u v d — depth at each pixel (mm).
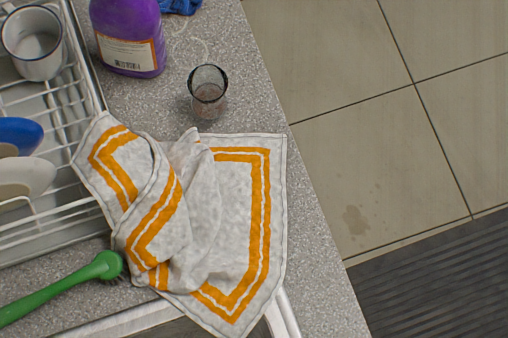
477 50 2892
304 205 1802
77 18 1895
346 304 1750
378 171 2785
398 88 2859
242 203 1774
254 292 1748
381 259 2709
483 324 2656
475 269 2699
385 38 2903
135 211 1730
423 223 2741
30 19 1826
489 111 2837
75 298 1753
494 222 2739
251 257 1769
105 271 1731
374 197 2763
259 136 1833
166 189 1722
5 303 1750
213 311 1743
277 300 1749
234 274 1735
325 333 1735
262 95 1864
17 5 1918
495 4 2934
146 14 1709
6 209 1723
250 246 1773
